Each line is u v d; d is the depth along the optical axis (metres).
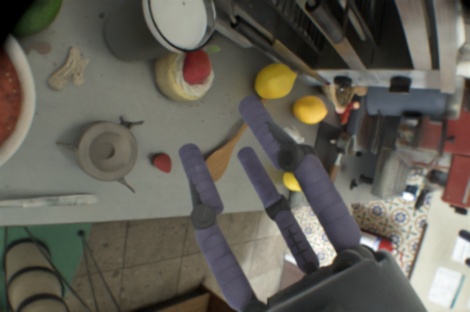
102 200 0.309
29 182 0.242
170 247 1.523
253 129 0.133
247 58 0.441
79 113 0.266
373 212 2.162
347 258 0.094
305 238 0.155
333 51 0.447
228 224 1.890
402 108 0.774
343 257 0.096
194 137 0.395
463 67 0.793
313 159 0.111
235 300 0.109
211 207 0.128
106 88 0.281
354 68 0.415
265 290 2.593
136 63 0.300
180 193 0.400
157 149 0.352
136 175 0.337
